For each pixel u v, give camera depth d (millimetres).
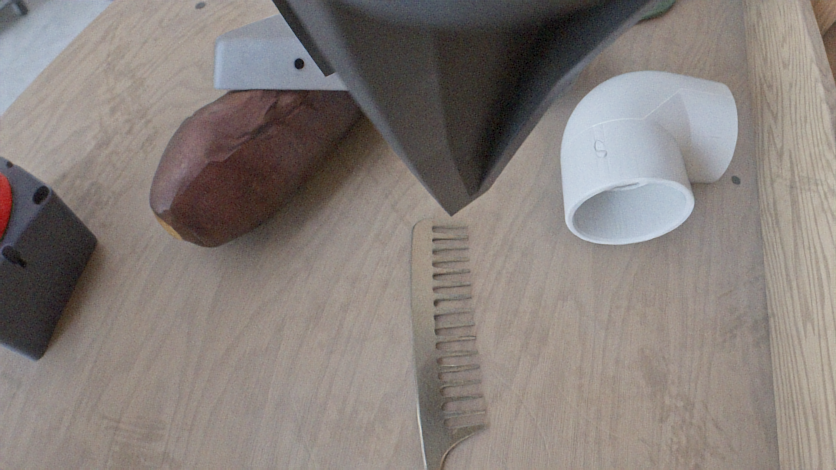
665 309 261
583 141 231
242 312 135
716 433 230
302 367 142
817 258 266
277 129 147
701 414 233
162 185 101
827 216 269
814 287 260
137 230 111
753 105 414
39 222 57
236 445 105
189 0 174
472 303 205
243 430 111
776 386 261
